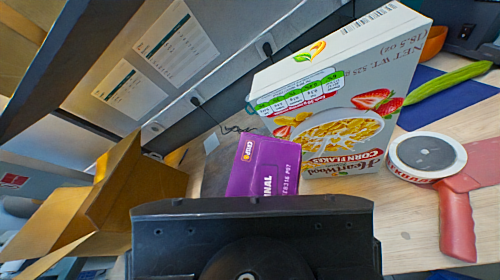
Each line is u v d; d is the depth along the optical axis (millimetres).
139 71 640
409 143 282
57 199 625
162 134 936
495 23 299
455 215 221
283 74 181
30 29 353
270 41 584
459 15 339
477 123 293
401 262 248
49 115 736
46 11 310
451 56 391
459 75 327
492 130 277
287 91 174
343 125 214
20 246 510
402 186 300
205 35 575
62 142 875
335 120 207
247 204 63
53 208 601
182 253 62
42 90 411
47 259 403
